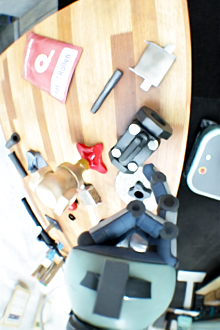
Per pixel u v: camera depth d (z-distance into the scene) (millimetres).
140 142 169
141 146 180
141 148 177
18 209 848
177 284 2128
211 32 565
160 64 158
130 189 291
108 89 221
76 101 274
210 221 1172
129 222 105
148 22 155
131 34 174
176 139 223
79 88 257
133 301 55
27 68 258
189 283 1657
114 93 234
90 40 203
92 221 458
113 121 259
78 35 205
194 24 587
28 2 813
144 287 61
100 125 275
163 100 205
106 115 260
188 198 1180
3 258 642
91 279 65
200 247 1385
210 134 666
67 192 200
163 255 81
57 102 296
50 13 896
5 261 650
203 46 636
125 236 118
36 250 992
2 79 356
